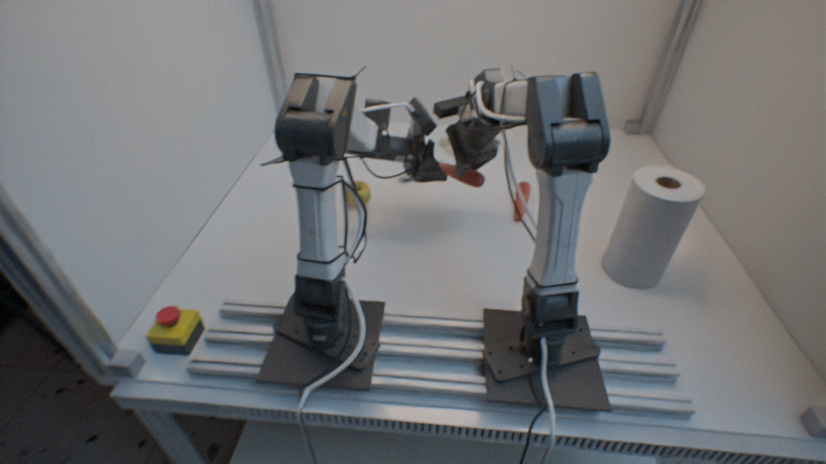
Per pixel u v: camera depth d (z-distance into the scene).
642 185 0.844
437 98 1.519
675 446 0.698
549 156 0.580
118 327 0.858
